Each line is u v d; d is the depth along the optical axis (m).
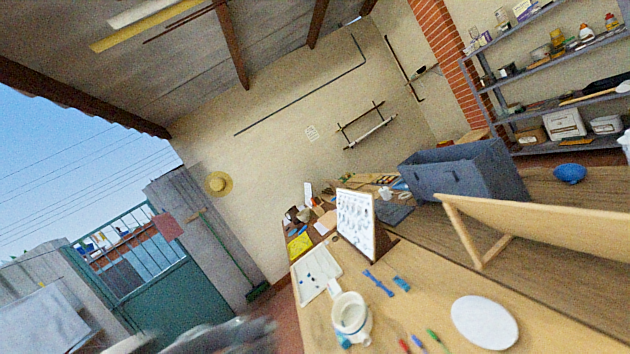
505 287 0.464
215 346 0.119
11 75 0.806
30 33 0.844
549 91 1.660
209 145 2.170
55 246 1.841
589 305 0.353
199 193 2.137
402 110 2.806
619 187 0.502
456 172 0.637
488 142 0.631
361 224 0.855
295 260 1.188
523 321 0.383
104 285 1.958
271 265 2.313
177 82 1.631
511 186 0.599
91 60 1.066
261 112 2.317
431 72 2.432
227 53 1.729
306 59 2.466
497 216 0.439
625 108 1.390
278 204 2.346
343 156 2.566
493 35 1.761
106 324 1.913
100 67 1.163
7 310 1.430
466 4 1.798
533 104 1.715
